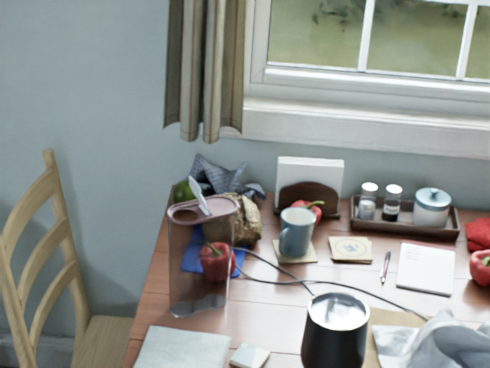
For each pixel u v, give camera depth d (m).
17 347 2.007
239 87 2.292
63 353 2.843
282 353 1.876
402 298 2.058
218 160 2.488
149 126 2.453
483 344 1.825
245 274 2.091
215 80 2.197
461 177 2.459
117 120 2.451
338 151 2.448
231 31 2.246
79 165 2.527
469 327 1.981
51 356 2.853
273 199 2.381
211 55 2.162
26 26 2.339
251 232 2.169
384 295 2.064
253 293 2.043
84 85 2.408
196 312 1.973
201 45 2.180
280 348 1.886
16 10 2.319
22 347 2.005
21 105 2.450
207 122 2.247
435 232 2.269
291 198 2.314
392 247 2.236
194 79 2.199
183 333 1.902
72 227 2.629
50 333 2.826
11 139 2.503
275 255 2.178
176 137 2.463
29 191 2.100
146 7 2.291
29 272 2.077
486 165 2.436
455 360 1.869
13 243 2.005
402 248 2.220
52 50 2.366
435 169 2.453
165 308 1.979
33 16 2.324
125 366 1.812
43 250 2.169
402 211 2.370
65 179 2.552
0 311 2.799
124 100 2.421
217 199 1.914
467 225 2.333
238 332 1.923
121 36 2.333
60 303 2.766
